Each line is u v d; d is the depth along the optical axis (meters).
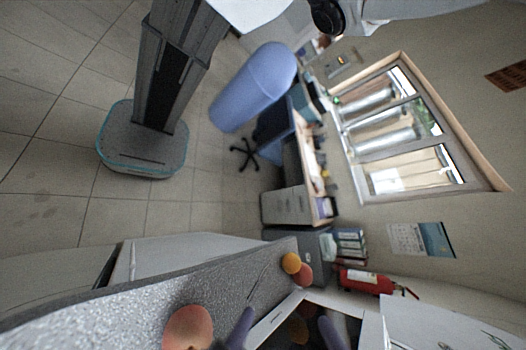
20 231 0.489
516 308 0.650
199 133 1.377
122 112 0.723
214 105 1.438
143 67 0.467
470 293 0.729
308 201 1.235
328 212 1.447
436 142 1.089
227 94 1.260
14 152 0.525
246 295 0.314
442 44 1.052
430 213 0.988
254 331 0.270
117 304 0.162
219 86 1.811
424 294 0.766
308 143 1.569
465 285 0.789
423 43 1.151
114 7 1.016
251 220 1.565
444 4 0.117
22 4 0.664
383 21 0.192
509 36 0.848
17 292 0.215
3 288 0.232
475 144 0.858
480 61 0.897
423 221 1.012
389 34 1.387
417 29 1.196
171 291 0.214
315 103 1.638
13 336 0.112
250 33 2.495
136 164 0.718
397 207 1.168
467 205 0.844
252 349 0.226
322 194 1.474
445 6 0.117
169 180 1.051
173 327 0.167
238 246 0.549
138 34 1.135
